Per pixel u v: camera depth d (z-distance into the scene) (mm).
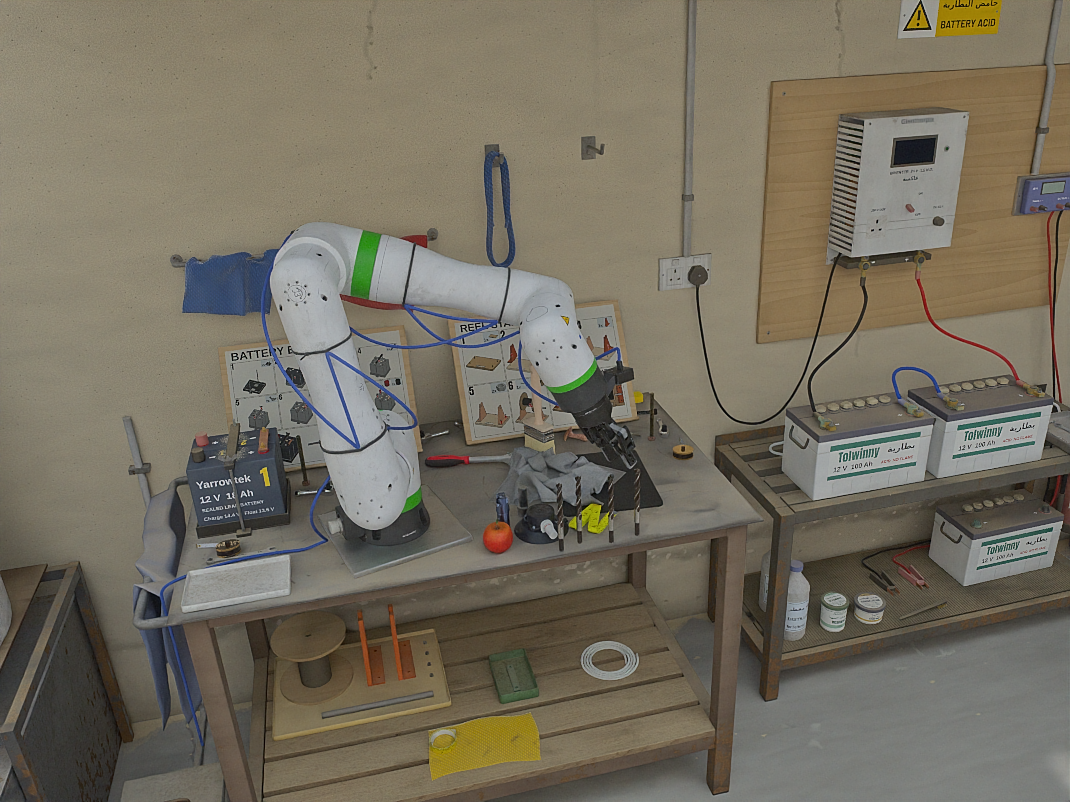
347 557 1774
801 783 2228
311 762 2078
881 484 2316
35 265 1981
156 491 2261
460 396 2221
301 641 2243
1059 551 3071
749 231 2365
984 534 2619
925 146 2232
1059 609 2789
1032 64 2366
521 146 2134
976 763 2255
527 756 2066
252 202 2040
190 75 1905
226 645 2490
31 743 1848
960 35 2282
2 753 1768
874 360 2627
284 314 1441
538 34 2041
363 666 2369
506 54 2042
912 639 2538
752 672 2603
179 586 1726
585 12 2046
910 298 2549
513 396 2245
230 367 2128
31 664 1877
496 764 2050
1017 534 2656
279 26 1909
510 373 2250
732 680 2059
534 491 1976
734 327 2470
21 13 1785
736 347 2497
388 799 1971
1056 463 2402
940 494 2340
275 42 1919
